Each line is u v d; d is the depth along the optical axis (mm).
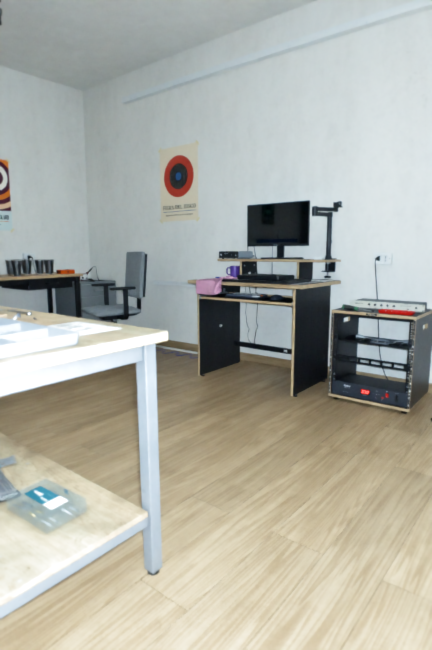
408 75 2851
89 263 5264
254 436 2333
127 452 2150
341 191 3241
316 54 3217
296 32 3290
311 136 3329
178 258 4355
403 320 2968
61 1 3144
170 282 4463
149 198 4500
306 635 1102
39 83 4548
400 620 1143
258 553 1417
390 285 3109
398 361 3142
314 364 3150
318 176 3337
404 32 2829
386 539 1478
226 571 1336
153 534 1291
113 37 3707
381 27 2912
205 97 3897
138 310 4020
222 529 1544
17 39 3704
